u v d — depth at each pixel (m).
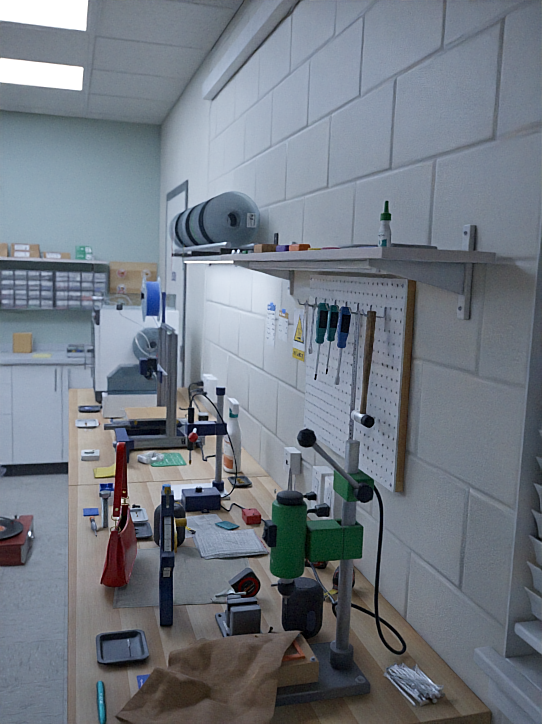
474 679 1.258
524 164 1.118
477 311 1.247
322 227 2.010
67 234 5.449
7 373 5.075
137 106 4.903
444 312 1.357
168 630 1.434
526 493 1.137
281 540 1.211
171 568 1.468
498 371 1.186
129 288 5.615
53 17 3.209
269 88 2.539
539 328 1.102
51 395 5.181
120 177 5.500
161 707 1.171
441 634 1.369
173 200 4.796
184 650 1.303
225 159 3.256
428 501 1.418
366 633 1.451
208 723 1.138
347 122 1.828
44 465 5.294
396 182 1.555
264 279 2.608
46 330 5.503
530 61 1.103
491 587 1.207
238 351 3.019
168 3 2.960
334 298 1.852
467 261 1.157
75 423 3.189
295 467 2.195
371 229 1.684
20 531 3.806
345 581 1.270
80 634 1.406
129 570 1.631
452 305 1.329
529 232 1.106
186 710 1.173
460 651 1.303
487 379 1.224
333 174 1.925
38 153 5.313
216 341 3.460
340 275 1.877
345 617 1.279
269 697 1.162
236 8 3.002
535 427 1.125
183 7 3.000
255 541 1.882
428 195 1.416
